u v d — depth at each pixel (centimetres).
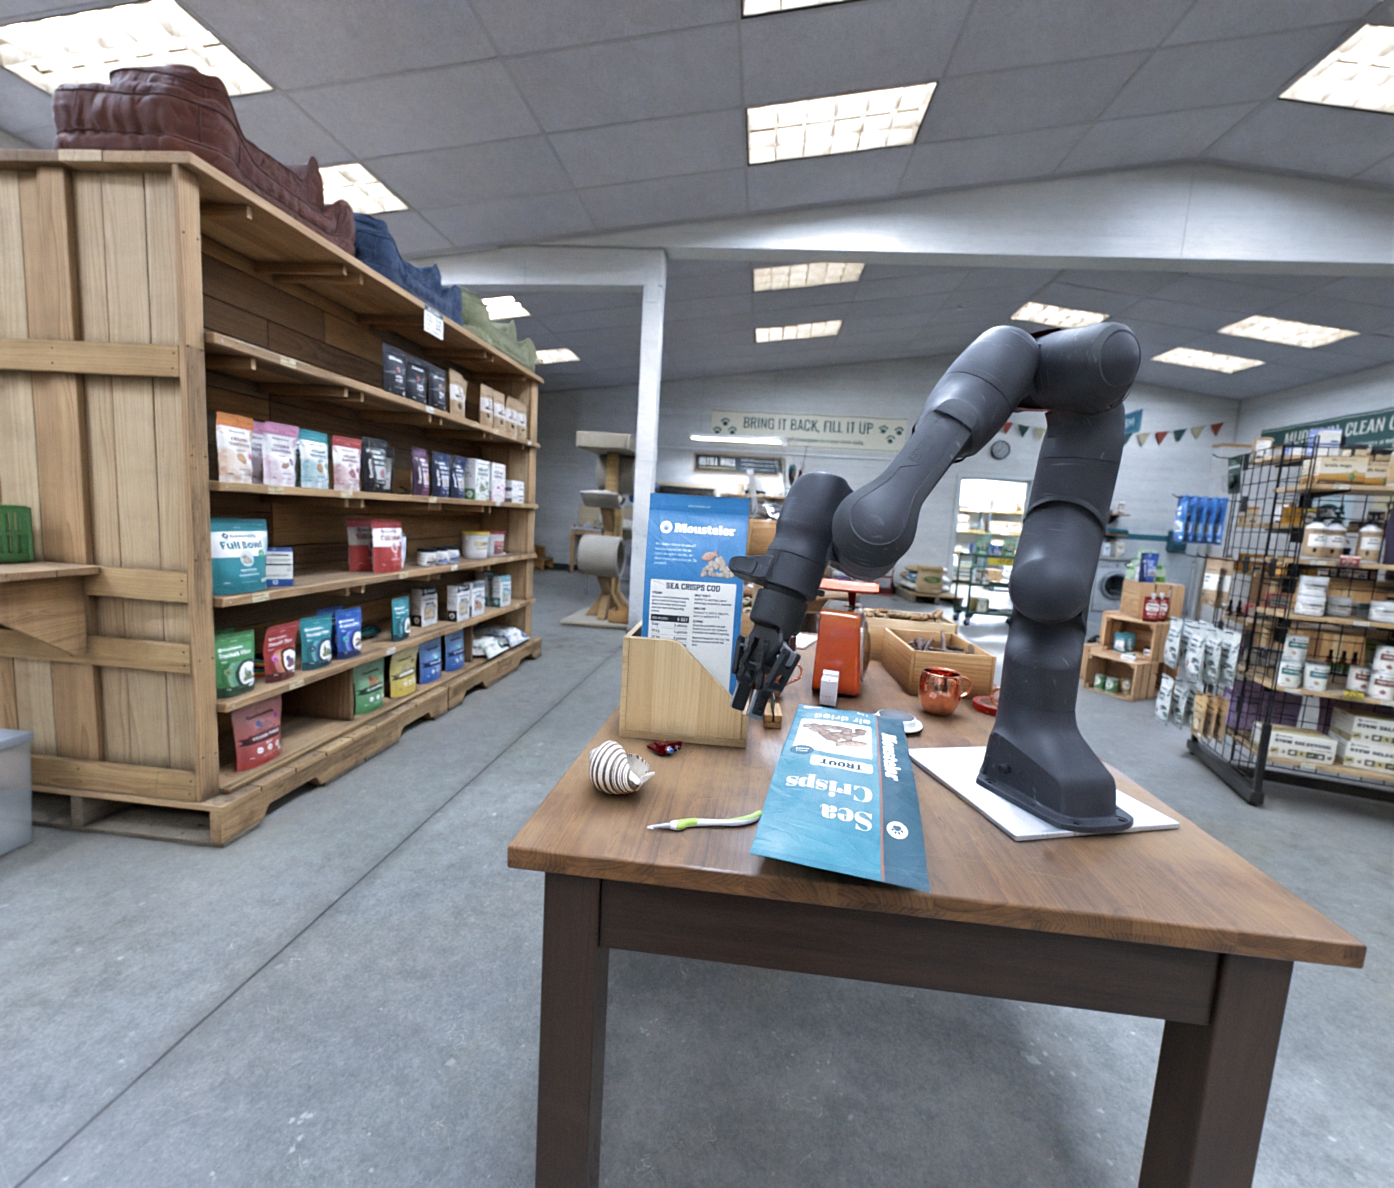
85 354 164.9
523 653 397.9
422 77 314.5
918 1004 135.3
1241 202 445.0
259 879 164.1
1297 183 440.3
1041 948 68.9
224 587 181.7
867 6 289.4
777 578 76.7
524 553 410.4
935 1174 99.7
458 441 375.2
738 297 652.2
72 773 180.1
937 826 80.3
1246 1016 66.7
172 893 156.2
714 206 461.9
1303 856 212.7
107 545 175.3
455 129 355.8
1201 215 448.5
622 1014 127.5
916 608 821.2
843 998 135.6
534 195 429.7
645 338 501.0
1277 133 404.9
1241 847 216.3
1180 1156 70.9
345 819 197.1
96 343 164.3
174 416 168.9
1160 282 624.7
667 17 287.8
